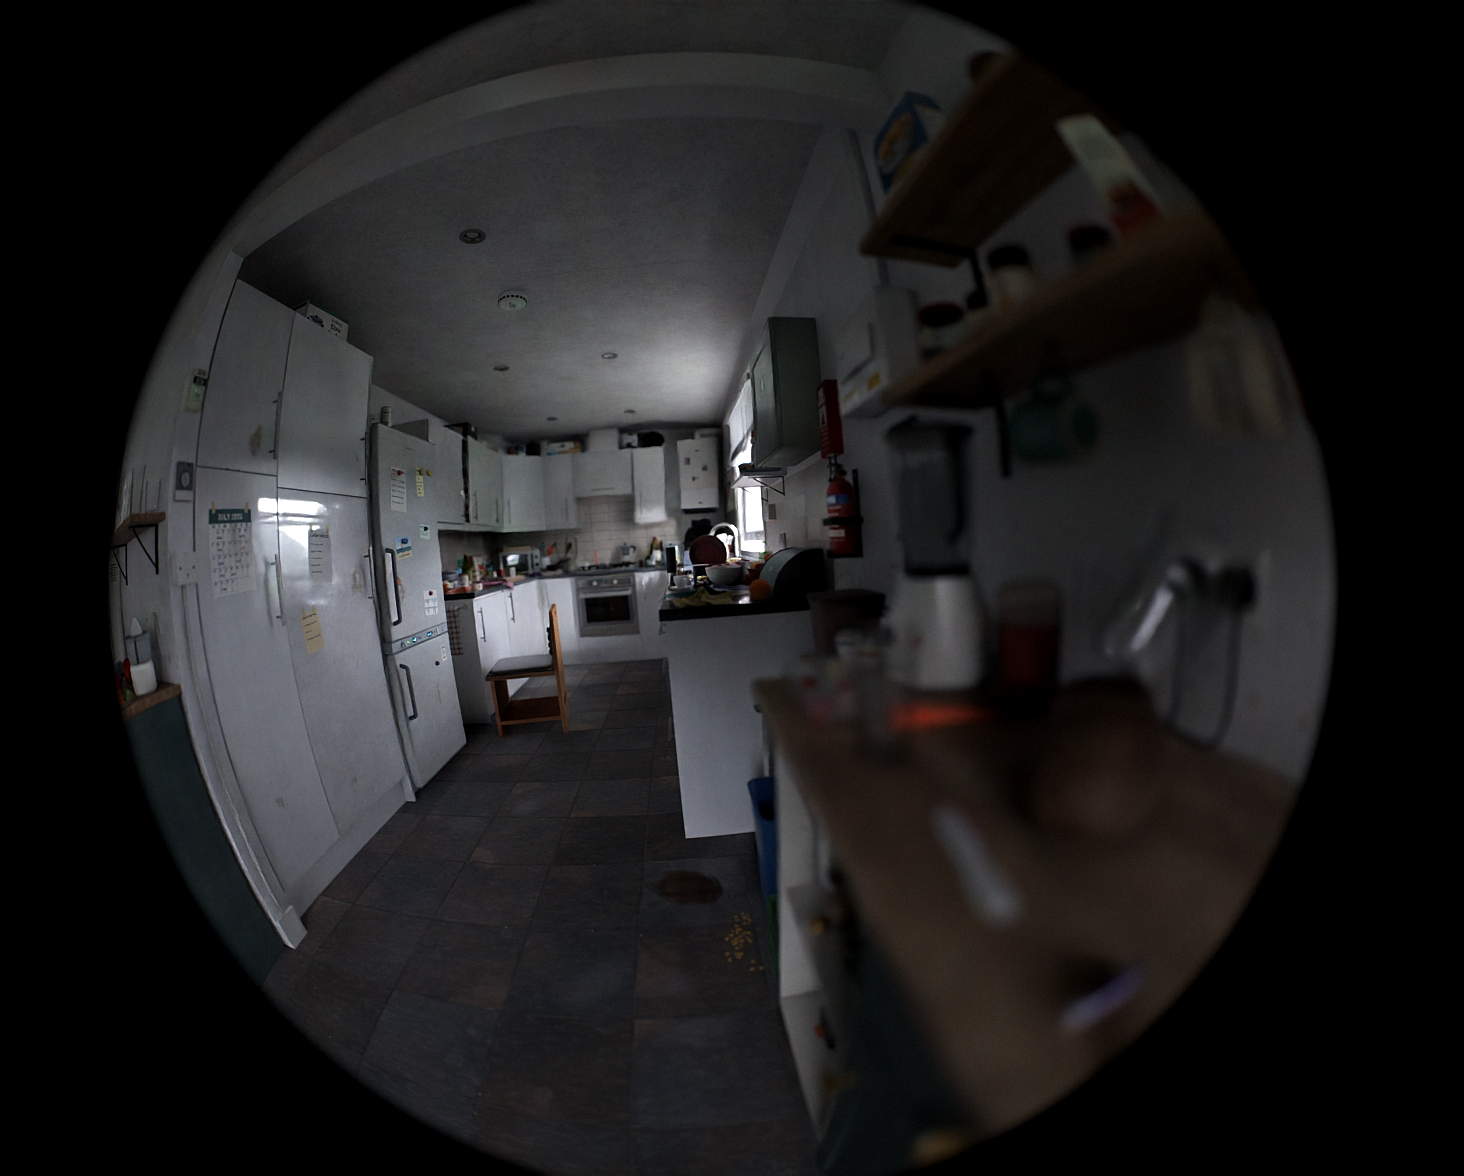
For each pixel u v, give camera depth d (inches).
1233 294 7.16
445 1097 19.10
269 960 24.72
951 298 31.09
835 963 24.37
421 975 36.18
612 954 44.41
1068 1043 4.35
